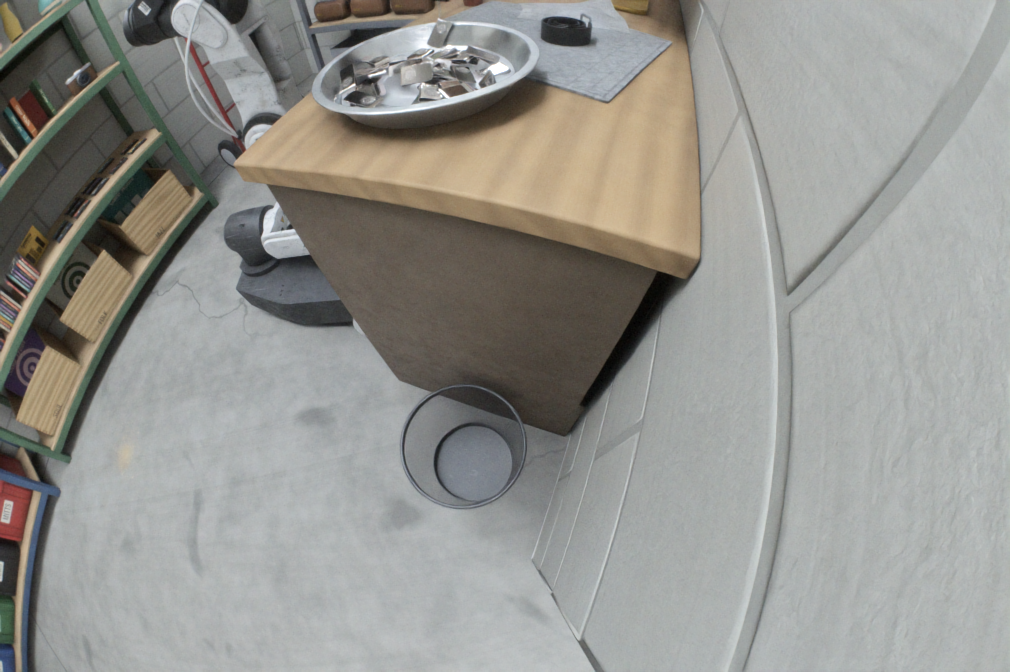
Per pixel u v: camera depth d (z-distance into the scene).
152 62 1.053
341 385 1.091
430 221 0.395
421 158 0.358
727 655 0.095
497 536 0.895
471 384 0.784
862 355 0.089
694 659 0.112
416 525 0.908
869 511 0.066
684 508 0.194
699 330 0.267
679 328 0.322
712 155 0.327
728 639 0.100
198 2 0.360
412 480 0.693
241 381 1.096
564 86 0.424
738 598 0.109
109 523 0.820
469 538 0.893
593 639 0.235
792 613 0.076
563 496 0.742
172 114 1.330
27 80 0.449
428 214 0.386
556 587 0.449
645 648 0.156
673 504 0.212
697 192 0.334
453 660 0.739
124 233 1.091
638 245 0.310
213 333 1.184
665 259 0.312
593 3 0.643
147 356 1.142
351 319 1.135
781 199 0.168
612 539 0.312
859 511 0.070
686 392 0.258
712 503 0.164
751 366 0.171
